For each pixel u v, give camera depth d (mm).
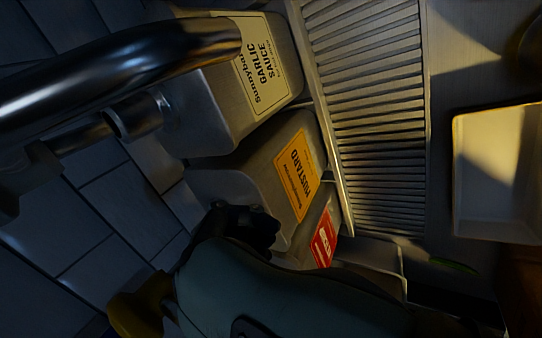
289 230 217
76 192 222
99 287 228
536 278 202
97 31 241
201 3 299
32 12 193
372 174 300
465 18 168
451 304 344
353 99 262
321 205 310
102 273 232
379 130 256
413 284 398
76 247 214
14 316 171
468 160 227
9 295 170
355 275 61
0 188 86
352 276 61
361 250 377
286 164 219
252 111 176
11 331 169
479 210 251
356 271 435
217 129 152
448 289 366
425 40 181
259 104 185
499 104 178
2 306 166
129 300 135
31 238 186
